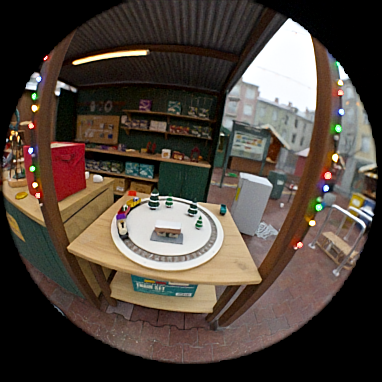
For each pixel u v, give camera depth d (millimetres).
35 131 251
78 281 452
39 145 271
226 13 580
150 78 1985
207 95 2200
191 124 2354
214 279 409
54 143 606
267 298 848
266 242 1676
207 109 2114
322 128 270
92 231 515
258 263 1293
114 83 2097
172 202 848
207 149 2478
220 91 2121
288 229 366
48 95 249
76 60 1051
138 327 554
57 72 242
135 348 388
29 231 412
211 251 528
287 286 943
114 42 993
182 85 2182
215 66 1459
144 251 478
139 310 688
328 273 958
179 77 1902
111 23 667
